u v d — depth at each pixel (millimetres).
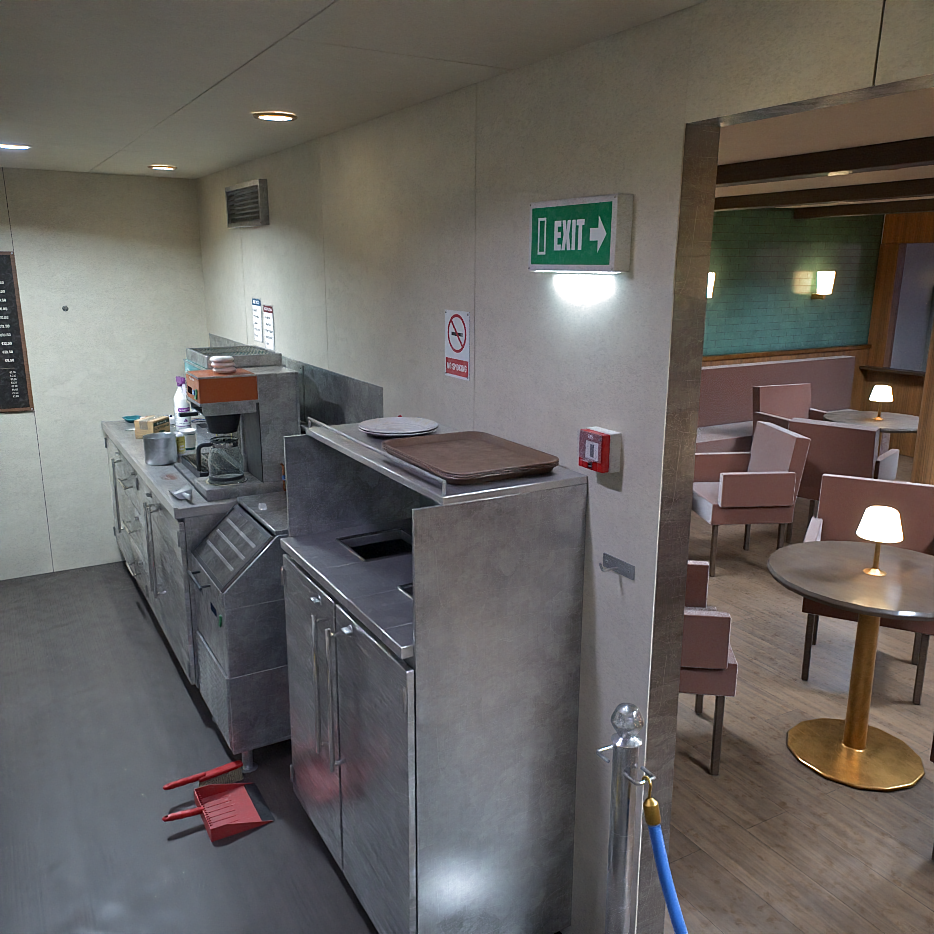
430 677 1930
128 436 4616
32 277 4741
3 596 4750
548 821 2216
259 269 4163
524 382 2230
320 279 3452
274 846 2736
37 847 2742
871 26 1299
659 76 1687
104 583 4937
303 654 2575
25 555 5024
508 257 2229
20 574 5033
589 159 1899
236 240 4455
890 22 1273
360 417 3249
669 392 1773
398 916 2114
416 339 2755
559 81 1961
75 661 3986
